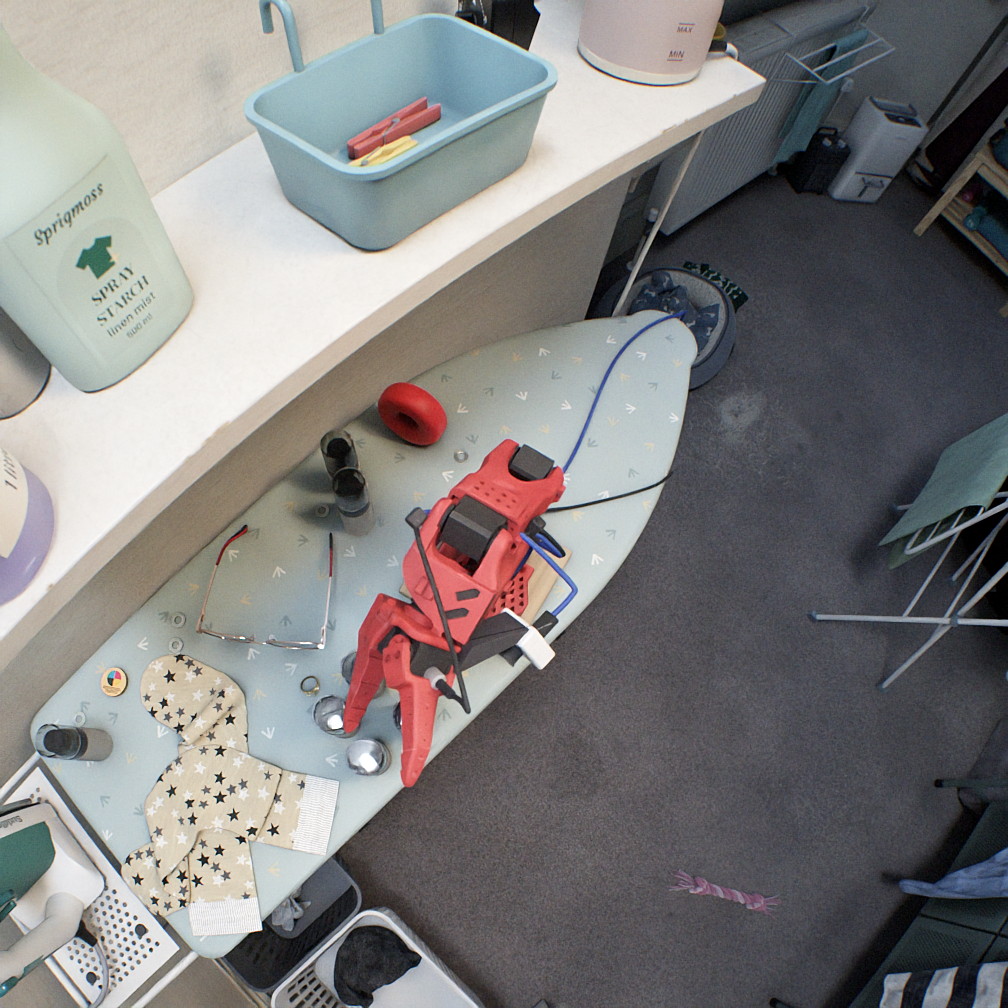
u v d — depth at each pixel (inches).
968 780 51.76
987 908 41.04
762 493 61.60
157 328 10.58
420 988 53.65
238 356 11.05
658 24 10.79
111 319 9.52
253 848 22.97
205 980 42.62
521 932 54.63
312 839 22.93
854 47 42.33
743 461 62.19
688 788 56.69
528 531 16.36
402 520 25.04
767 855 55.62
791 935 54.33
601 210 27.46
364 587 24.58
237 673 24.03
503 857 55.72
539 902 55.07
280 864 22.89
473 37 10.00
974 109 53.32
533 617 24.01
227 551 24.83
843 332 65.61
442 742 23.69
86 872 22.68
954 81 53.38
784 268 67.13
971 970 36.29
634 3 10.48
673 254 66.98
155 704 23.72
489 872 55.51
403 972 51.95
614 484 25.35
